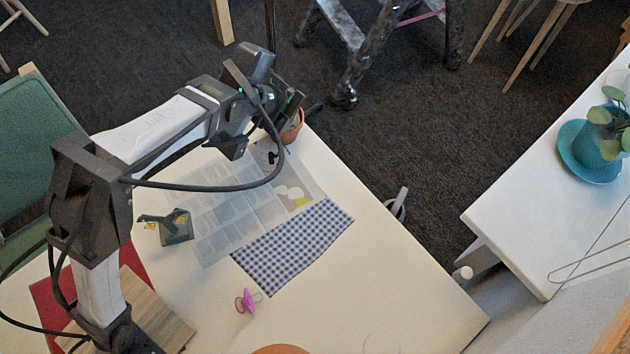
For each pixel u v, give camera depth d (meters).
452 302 0.807
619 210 0.692
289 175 0.911
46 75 1.912
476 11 2.243
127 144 0.460
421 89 1.972
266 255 0.831
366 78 1.983
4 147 0.858
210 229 0.848
